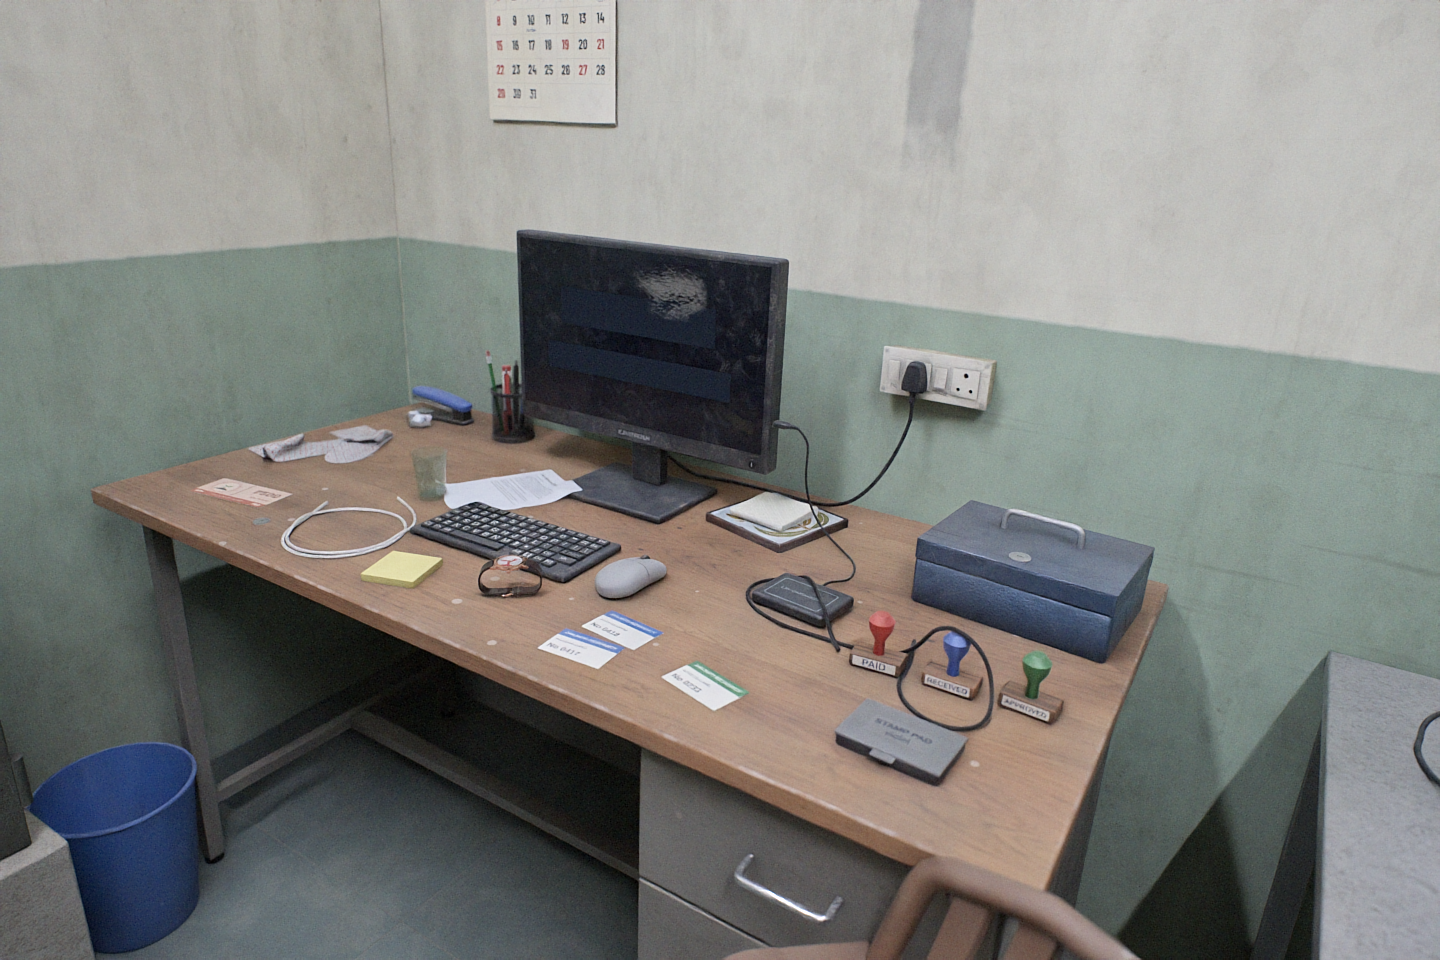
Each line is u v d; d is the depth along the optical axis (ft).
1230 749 4.452
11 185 4.632
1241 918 4.645
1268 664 4.260
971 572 3.863
